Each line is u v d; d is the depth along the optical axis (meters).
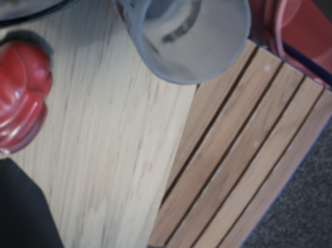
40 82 0.189
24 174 0.090
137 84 0.230
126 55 0.220
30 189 0.089
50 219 0.089
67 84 0.215
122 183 0.259
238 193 0.735
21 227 0.079
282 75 0.644
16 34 0.192
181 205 0.697
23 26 0.192
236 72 0.609
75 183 0.246
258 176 0.733
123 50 0.218
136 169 0.258
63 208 0.252
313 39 1.066
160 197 0.276
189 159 0.662
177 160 0.647
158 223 0.698
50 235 0.085
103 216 0.266
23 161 0.227
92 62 0.215
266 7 0.874
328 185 1.617
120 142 0.244
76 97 0.221
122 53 0.218
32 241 0.079
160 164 0.263
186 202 0.698
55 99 0.217
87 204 0.257
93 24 0.205
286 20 1.153
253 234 1.577
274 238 1.648
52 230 0.087
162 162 0.262
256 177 0.733
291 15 1.151
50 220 0.088
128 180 0.260
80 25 0.203
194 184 0.685
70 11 0.197
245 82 0.624
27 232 0.079
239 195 0.739
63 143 0.231
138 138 0.247
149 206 0.276
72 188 0.247
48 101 0.216
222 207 0.738
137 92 0.233
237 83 0.623
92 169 0.246
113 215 0.269
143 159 0.256
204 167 0.675
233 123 0.653
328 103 0.714
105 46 0.213
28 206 0.085
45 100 0.198
